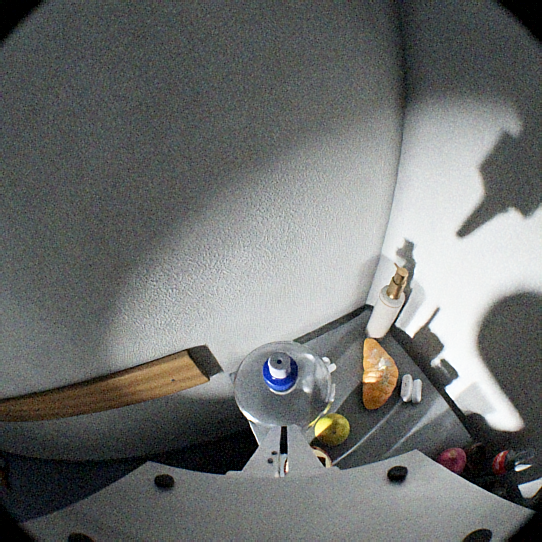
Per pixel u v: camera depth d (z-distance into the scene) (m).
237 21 0.119
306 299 0.453
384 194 0.361
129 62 0.111
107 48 0.086
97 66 0.095
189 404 0.558
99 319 0.270
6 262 0.142
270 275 0.367
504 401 0.191
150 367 0.361
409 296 0.423
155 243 0.249
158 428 0.612
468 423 0.276
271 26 0.133
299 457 0.075
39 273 0.182
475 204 0.219
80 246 0.201
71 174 0.151
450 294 0.315
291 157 0.254
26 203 0.132
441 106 0.193
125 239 0.227
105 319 0.275
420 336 0.415
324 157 0.271
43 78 0.063
